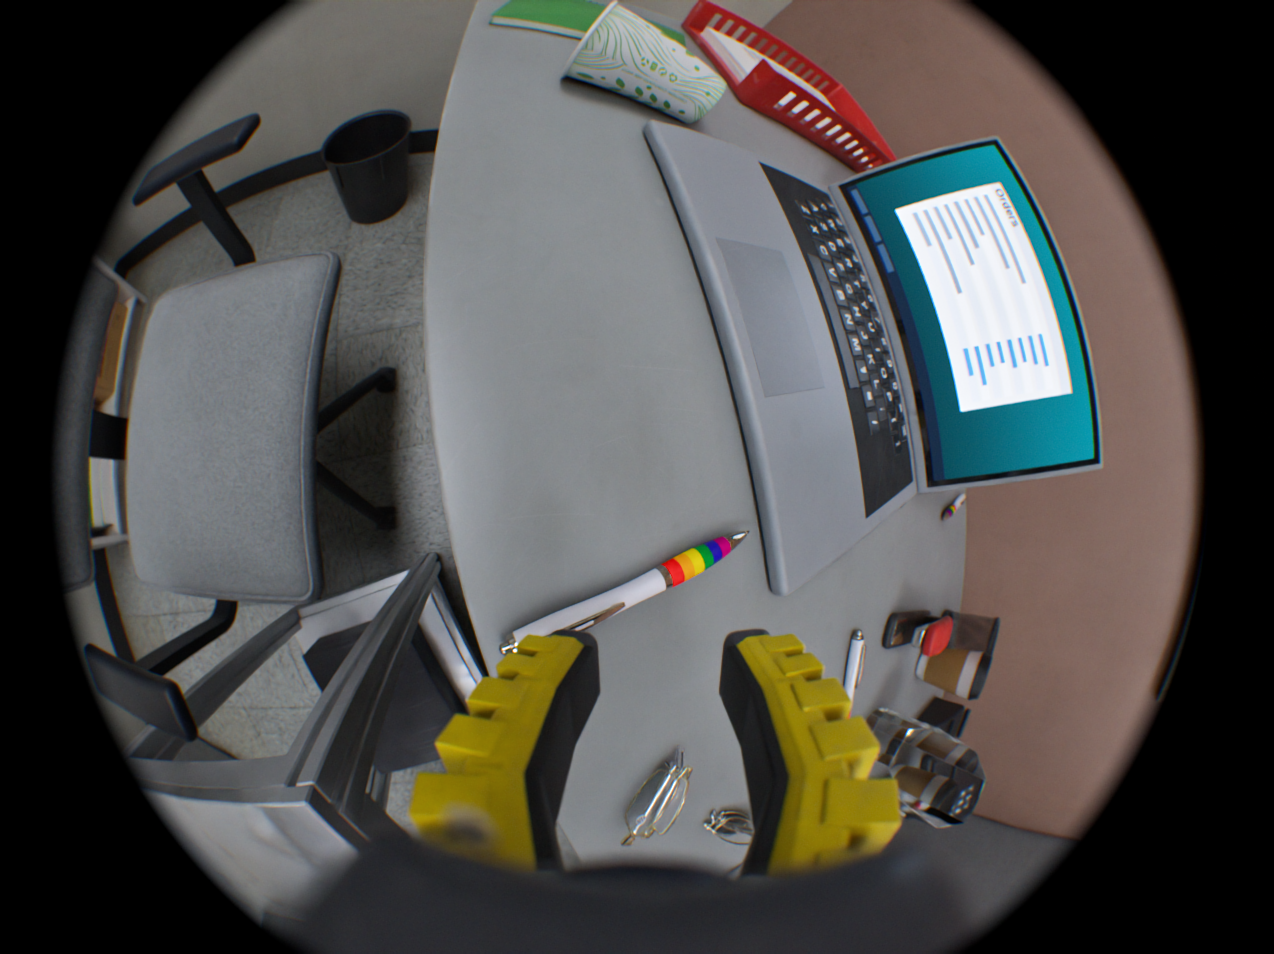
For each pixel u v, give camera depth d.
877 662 0.274
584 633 0.091
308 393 0.305
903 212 0.210
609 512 0.163
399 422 0.729
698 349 0.187
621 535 0.165
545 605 0.149
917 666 0.330
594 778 0.152
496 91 0.137
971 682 0.243
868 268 0.259
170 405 0.180
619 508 0.165
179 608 0.371
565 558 0.154
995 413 0.201
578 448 0.158
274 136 0.304
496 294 0.143
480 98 0.133
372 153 0.544
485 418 0.141
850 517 0.218
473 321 0.139
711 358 0.190
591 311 0.162
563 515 0.154
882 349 0.254
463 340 0.138
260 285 0.248
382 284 0.698
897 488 0.254
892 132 0.324
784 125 0.267
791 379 0.195
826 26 0.252
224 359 0.229
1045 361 0.149
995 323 0.181
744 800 0.199
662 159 0.173
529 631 0.136
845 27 0.221
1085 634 0.178
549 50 0.150
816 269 0.218
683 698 0.176
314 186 0.557
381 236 0.684
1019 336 0.165
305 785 0.076
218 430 0.232
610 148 0.170
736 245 0.184
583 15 0.151
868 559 0.256
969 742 0.354
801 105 0.268
